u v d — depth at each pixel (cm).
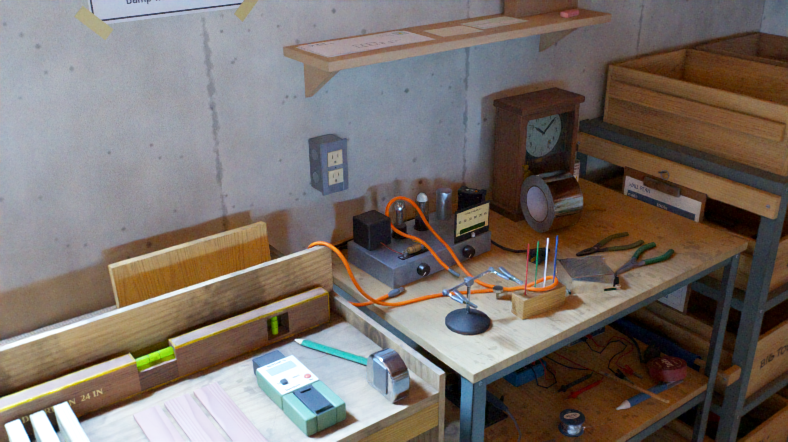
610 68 198.4
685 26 219.7
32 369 110.5
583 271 149.1
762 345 189.8
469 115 180.9
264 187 154.1
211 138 143.7
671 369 177.7
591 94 204.8
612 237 167.9
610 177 222.0
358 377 120.9
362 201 170.2
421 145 175.1
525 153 171.9
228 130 145.2
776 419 211.3
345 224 169.5
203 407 114.5
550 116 175.8
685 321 199.7
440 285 150.9
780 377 202.6
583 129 204.6
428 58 168.0
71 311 138.4
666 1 210.8
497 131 176.1
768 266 172.5
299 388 113.8
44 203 129.3
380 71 161.6
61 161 128.7
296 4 145.0
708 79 211.5
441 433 121.2
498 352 130.2
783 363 201.9
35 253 131.2
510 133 172.5
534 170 187.7
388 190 173.6
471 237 159.7
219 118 143.3
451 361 128.8
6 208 125.9
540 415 171.3
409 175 175.9
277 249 160.9
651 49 213.8
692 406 180.0
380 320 185.6
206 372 122.4
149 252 143.8
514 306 140.3
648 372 182.9
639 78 192.1
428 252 153.7
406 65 165.1
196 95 139.2
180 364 120.1
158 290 134.1
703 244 165.8
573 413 166.5
